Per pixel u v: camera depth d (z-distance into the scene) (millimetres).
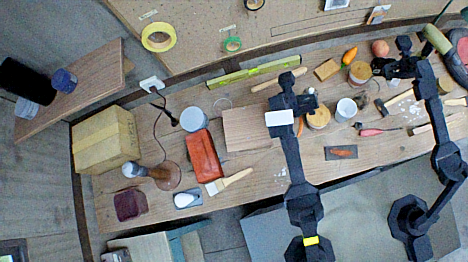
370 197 902
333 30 825
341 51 993
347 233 894
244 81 1042
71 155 1011
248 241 955
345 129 936
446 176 514
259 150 981
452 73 854
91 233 1010
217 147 1012
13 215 625
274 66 988
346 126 937
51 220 798
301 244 910
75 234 908
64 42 575
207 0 580
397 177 894
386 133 904
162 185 1003
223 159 999
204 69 978
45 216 773
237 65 1011
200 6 596
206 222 1688
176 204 945
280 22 741
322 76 954
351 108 879
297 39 849
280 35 814
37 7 419
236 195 966
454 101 851
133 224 1020
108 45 645
